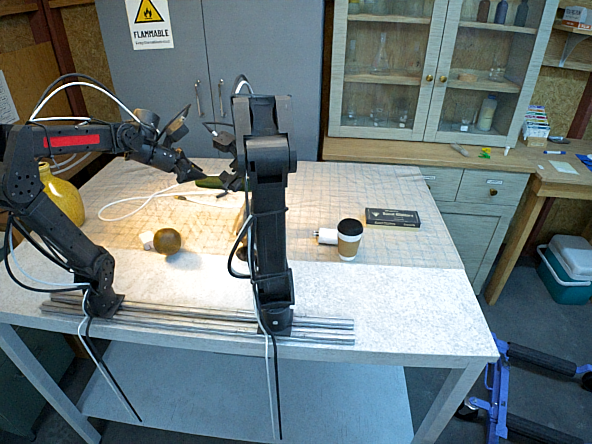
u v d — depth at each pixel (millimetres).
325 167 1352
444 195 1528
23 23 1623
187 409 1217
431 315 749
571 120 1785
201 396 1261
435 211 1093
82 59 1891
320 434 1148
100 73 1934
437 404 846
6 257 537
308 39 1247
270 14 1209
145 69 1371
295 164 492
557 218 2162
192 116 1475
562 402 1413
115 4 1227
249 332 697
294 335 688
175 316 750
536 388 1481
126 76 1395
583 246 1879
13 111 1550
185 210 1101
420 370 1591
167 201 1148
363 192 1192
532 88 1381
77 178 2224
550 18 1212
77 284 654
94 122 656
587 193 1399
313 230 1011
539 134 1619
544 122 1614
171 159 797
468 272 1783
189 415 1199
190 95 1420
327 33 1701
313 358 727
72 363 1601
